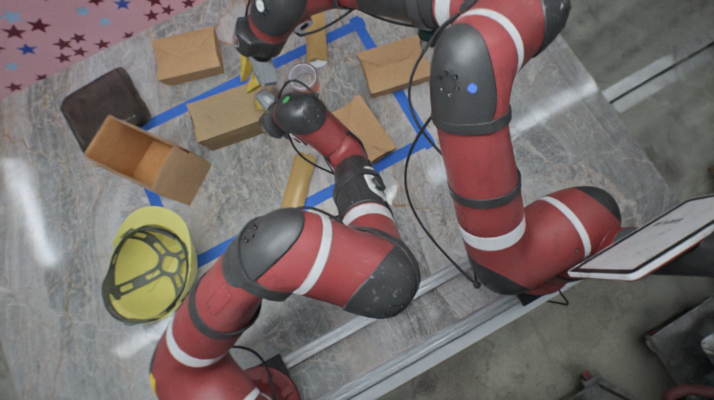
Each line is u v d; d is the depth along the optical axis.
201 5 1.228
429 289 1.009
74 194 1.116
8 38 1.019
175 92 1.171
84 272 1.070
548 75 1.151
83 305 1.053
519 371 1.658
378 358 1.007
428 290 1.009
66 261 1.078
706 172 1.807
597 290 1.715
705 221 0.497
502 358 1.670
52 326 1.044
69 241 1.089
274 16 0.656
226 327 0.502
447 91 0.453
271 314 1.036
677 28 1.956
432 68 0.465
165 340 0.591
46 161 1.138
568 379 1.646
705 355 1.526
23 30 1.020
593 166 1.093
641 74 1.911
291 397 0.951
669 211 0.626
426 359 1.007
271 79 0.828
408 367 1.004
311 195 1.097
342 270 0.444
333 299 0.462
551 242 0.643
